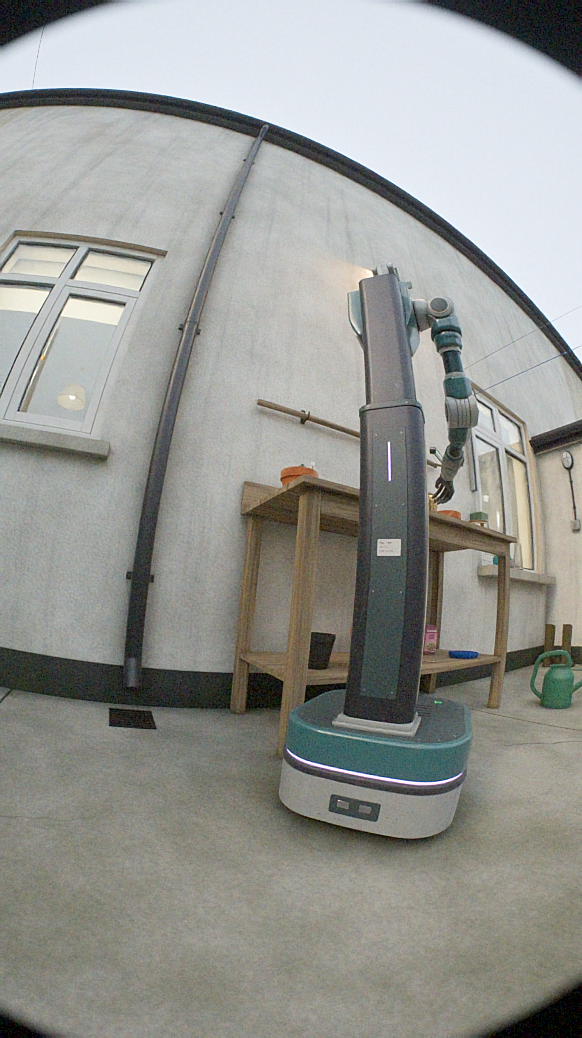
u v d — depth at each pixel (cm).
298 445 170.1
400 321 76.3
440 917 25.5
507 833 42.9
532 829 41.2
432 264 277.8
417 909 28.6
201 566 143.0
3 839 31.9
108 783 62.7
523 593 242.9
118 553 130.3
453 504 213.6
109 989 11.6
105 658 122.0
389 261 241.5
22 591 112.7
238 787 72.1
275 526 158.8
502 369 290.8
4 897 19.9
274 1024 9.9
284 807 64.0
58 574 119.6
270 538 157.0
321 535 167.9
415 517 64.7
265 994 14.8
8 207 116.7
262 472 160.1
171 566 138.0
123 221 147.8
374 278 82.3
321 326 190.5
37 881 26.2
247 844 49.0
